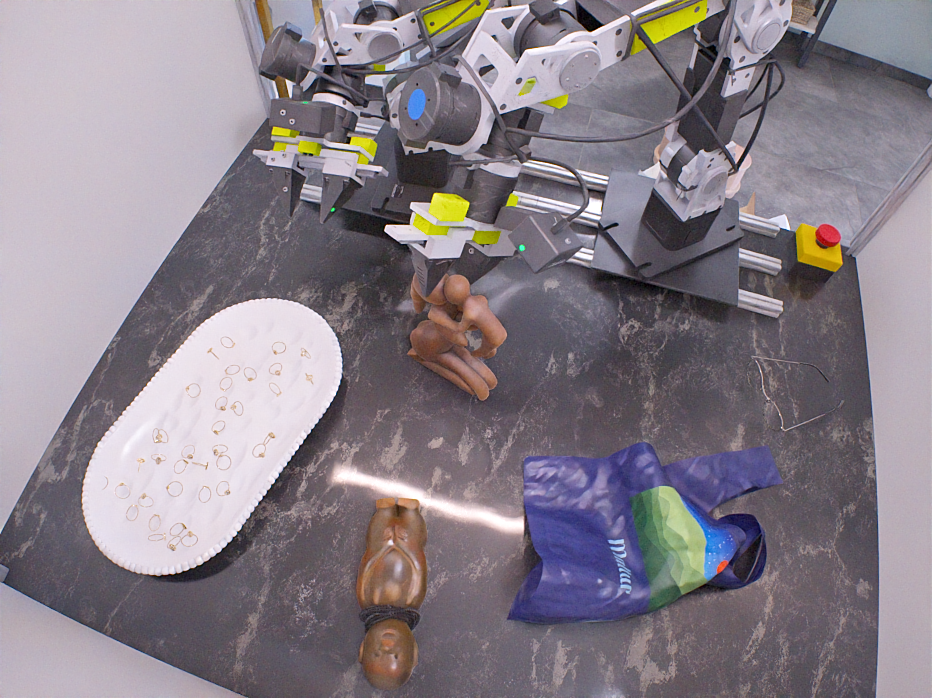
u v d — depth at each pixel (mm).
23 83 513
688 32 2757
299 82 632
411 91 476
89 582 609
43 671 333
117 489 658
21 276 587
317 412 694
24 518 640
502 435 727
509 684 583
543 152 2212
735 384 776
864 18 2531
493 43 464
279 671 579
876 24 2531
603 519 668
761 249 904
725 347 806
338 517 666
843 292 869
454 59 480
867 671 589
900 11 2428
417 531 616
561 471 691
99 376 743
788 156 2294
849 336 826
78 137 612
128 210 737
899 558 617
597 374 776
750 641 609
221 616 603
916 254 730
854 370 796
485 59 501
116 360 757
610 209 894
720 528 625
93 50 590
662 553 604
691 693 581
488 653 599
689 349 801
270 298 817
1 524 627
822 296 862
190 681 528
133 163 720
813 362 799
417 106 470
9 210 546
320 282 834
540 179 958
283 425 713
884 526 665
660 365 786
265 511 665
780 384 779
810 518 683
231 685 568
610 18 458
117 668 447
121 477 665
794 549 663
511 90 455
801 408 761
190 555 610
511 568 645
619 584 587
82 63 581
